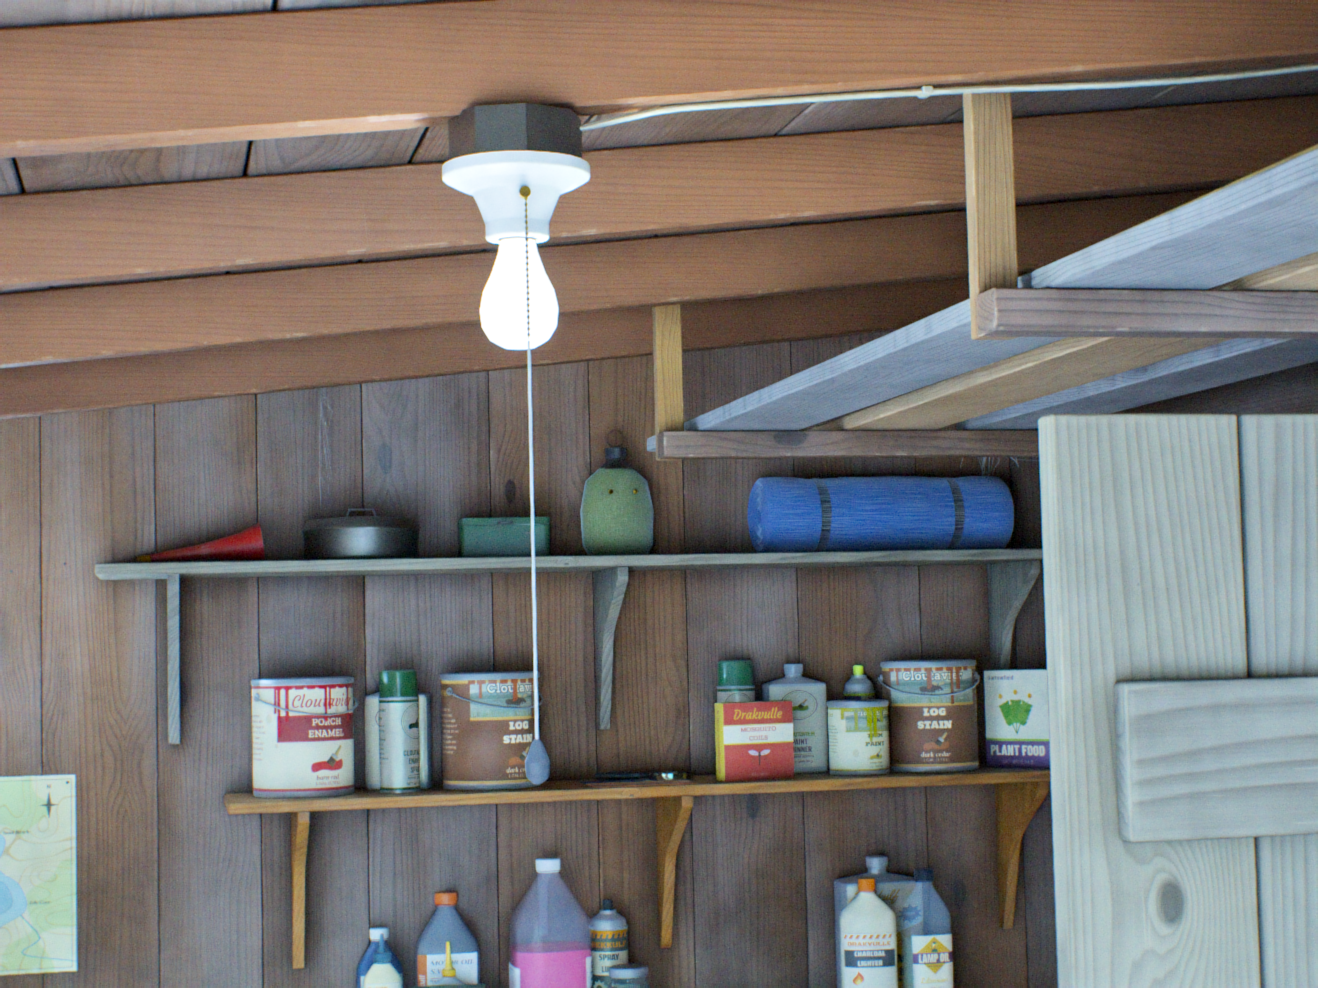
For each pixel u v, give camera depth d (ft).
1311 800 5.574
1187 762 5.507
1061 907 5.539
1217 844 5.587
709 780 12.335
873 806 13.087
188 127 5.412
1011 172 6.021
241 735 12.314
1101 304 5.909
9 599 12.094
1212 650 5.622
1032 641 13.380
